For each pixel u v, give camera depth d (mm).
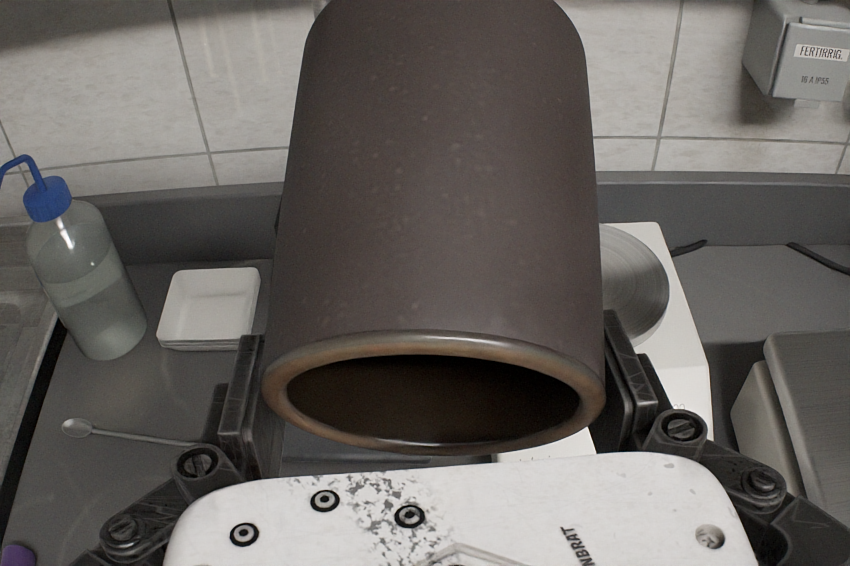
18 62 555
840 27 460
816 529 130
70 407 579
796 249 655
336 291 146
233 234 659
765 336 591
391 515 117
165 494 149
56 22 529
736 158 633
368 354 140
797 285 628
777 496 137
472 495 120
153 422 567
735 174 615
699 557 106
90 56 557
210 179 660
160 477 533
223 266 682
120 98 590
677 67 566
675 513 114
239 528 116
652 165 644
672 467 122
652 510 114
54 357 638
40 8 518
